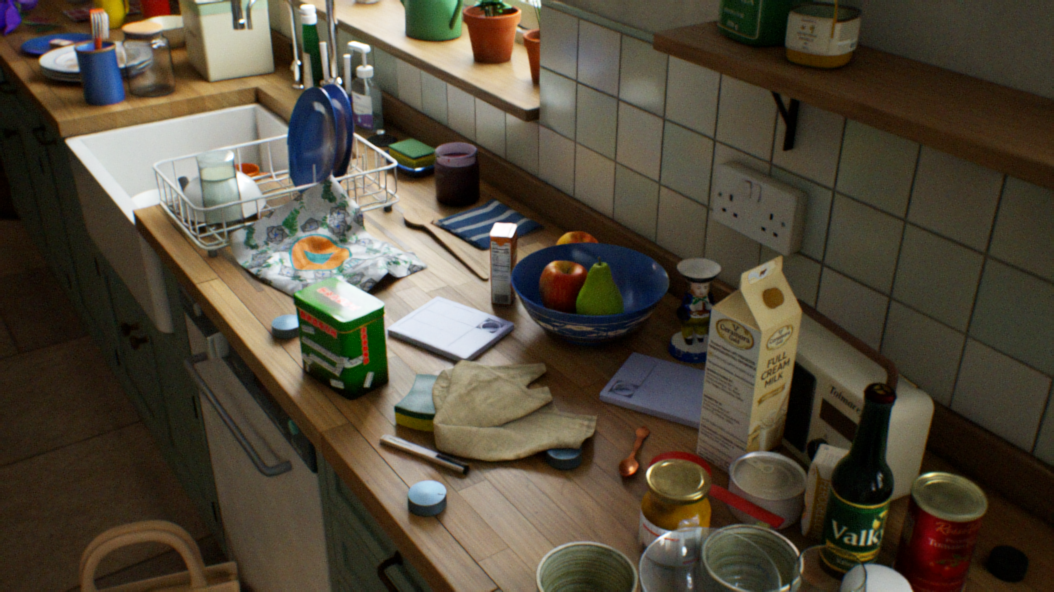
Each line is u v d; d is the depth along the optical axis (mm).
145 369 2444
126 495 2612
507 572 1108
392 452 1289
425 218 1876
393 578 1335
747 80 1162
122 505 2579
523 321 1570
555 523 1176
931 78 1108
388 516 1193
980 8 1099
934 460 1279
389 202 1895
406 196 1979
